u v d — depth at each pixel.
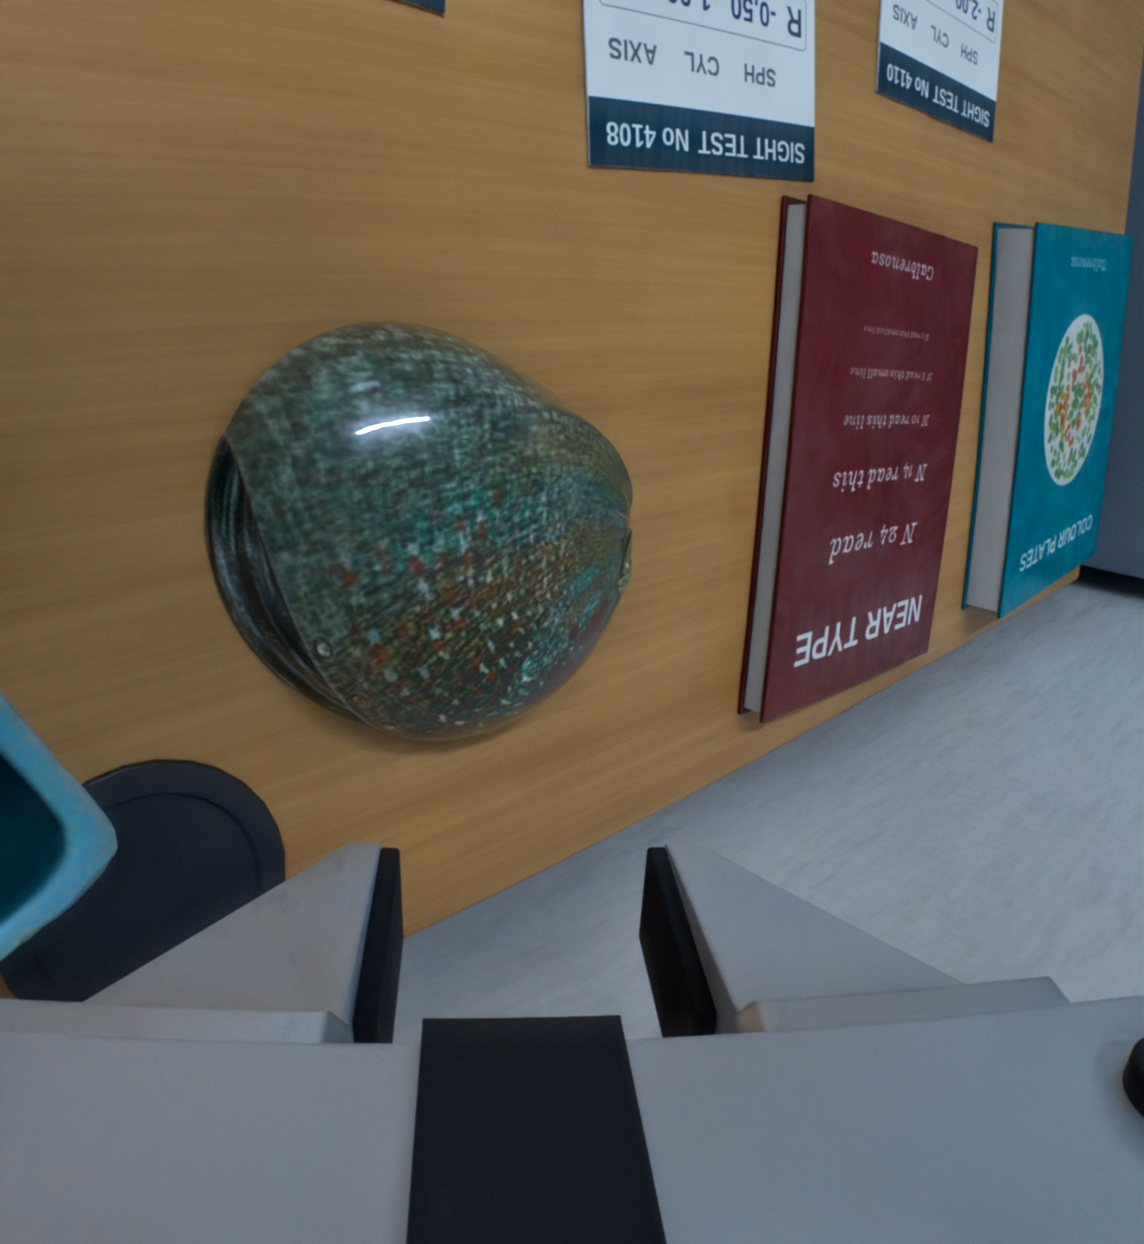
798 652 0.339
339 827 0.230
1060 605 0.611
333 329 0.196
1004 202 0.406
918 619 0.406
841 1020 0.064
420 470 0.188
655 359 0.269
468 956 0.277
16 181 0.147
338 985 0.070
